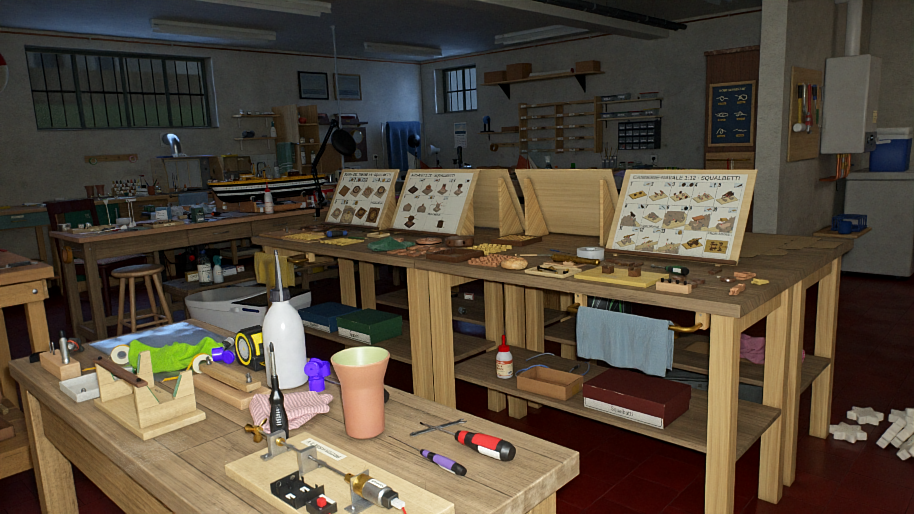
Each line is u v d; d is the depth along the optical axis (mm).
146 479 907
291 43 7349
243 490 837
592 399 2127
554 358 2634
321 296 5355
